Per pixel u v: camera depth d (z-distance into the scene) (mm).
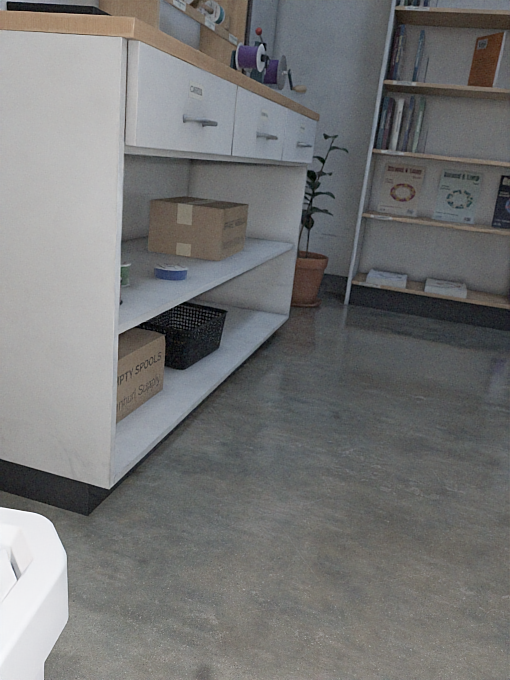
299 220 2303
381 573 1085
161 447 1450
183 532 1139
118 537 1104
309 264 2899
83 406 1076
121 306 1179
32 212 992
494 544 1209
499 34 2683
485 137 2979
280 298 2418
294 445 1535
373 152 2892
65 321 1035
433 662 899
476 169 3032
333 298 3269
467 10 2608
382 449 1567
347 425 1688
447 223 2922
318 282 2994
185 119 1074
